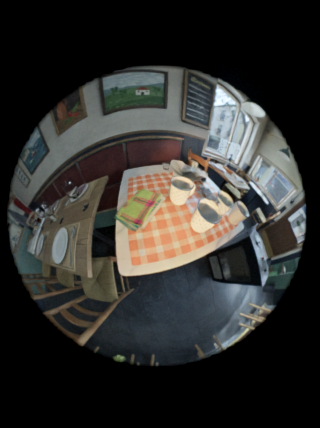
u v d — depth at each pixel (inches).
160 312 17.84
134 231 10.56
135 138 20.70
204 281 25.69
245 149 22.69
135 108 10.07
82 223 11.02
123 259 8.47
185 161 36.70
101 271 15.72
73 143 11.17
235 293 15.28
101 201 29.25
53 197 21.31
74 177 23.05
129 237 10.07
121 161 28.23
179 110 11.88
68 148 11.23
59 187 20.70
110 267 16.88
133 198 13.37
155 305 20.40
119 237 10.07
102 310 14.03
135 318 14.80
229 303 12.62
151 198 13.10
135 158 29.05
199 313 14.66
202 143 26.27
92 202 13.97
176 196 10.91
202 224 7.93
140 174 18.97
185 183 11.61
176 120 16.62
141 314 16.76
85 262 7.37
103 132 15.03
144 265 8.22
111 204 28.07
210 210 9.17
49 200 20.08
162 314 17.05
